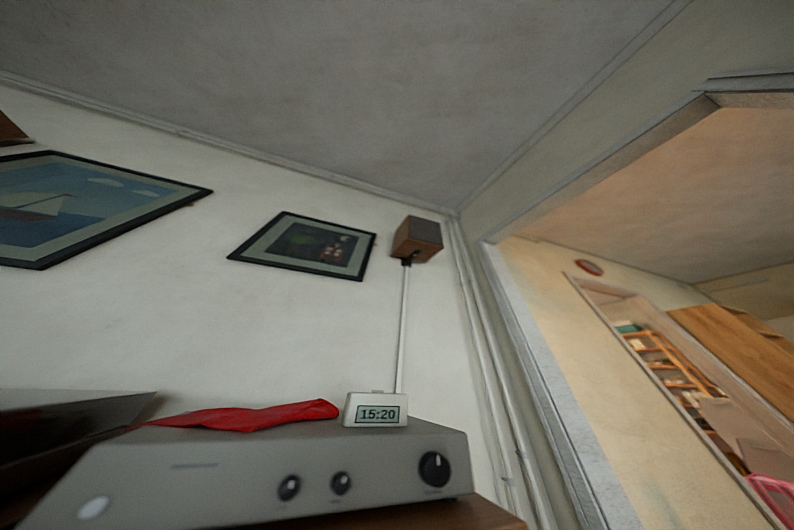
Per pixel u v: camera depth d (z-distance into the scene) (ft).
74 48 3.433
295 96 3.907
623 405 2.960
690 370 8.949
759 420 4.169
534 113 4.007
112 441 0.691
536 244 6.875
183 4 2.981
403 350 2.447
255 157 4.776
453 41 3.204
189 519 0.620
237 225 3.031
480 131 4.327
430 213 5.799
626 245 7.527
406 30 3.122
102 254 2.115
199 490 0.662
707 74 2.214
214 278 2.324
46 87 3.898
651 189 5.411
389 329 2.594
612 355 3.751
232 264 2.530
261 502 0.685
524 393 2.414
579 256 7.486
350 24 3.090
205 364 1.746
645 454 2.502
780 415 4.086
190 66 3.581
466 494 0.871
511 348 2.807
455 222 5.609
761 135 4.198
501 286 3.449
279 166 4.845
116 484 0.622
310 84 3.739
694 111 2.285
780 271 8.145
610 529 1.498
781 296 7.906
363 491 0.778
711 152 4.529
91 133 3.459
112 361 1.575
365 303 2.766
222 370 1.754
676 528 2.022
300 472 0.761
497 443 2.047
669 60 2.644
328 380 1.961
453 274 3.961
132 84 3.836
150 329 1.795
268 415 1.051
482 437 2.042
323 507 0.720
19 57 3.559
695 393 8.171
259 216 3.334
